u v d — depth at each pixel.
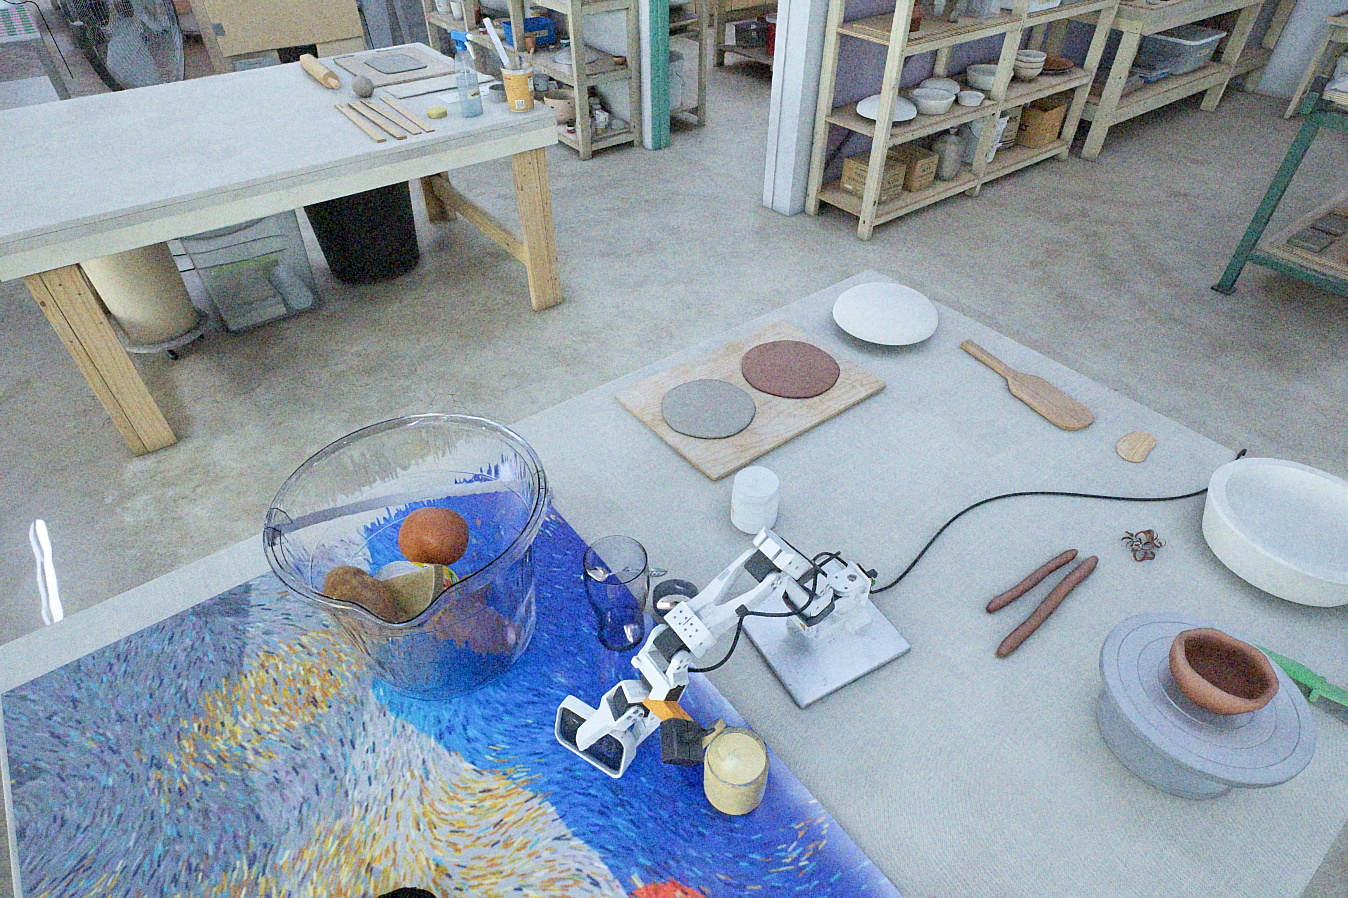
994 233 3.783
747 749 0.842
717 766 0.826
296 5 5.035
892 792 0.878
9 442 2.552
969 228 3.825
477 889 0.795
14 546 2.203
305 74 3.049
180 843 0.828
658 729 0.931
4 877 1.534
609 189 4.174
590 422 1.386
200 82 2.963
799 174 3.805
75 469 2.452
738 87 5.605
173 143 2.457
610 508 1.221
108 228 2.086
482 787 0.876
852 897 0.791
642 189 4.176
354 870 0.808
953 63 4.091
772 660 0.998
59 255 2.051
